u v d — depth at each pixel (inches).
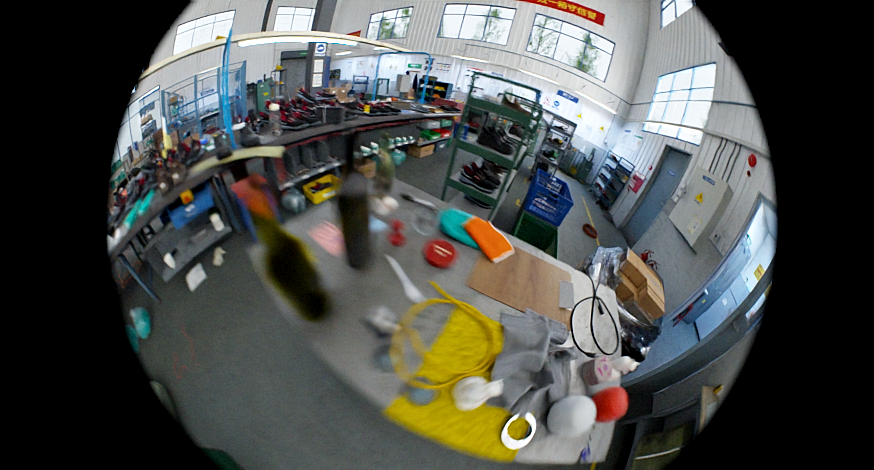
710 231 22.53
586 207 123.92
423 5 156.59
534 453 5.35
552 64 145.88
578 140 177.11
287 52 177.06
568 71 139.36
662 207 65.62
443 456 16.76
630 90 109.12
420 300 14.73
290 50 185.22
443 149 140.03
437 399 9.01
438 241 19.90
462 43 177.27
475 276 18.19
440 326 13.67
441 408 8.51
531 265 20.88
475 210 67.84
